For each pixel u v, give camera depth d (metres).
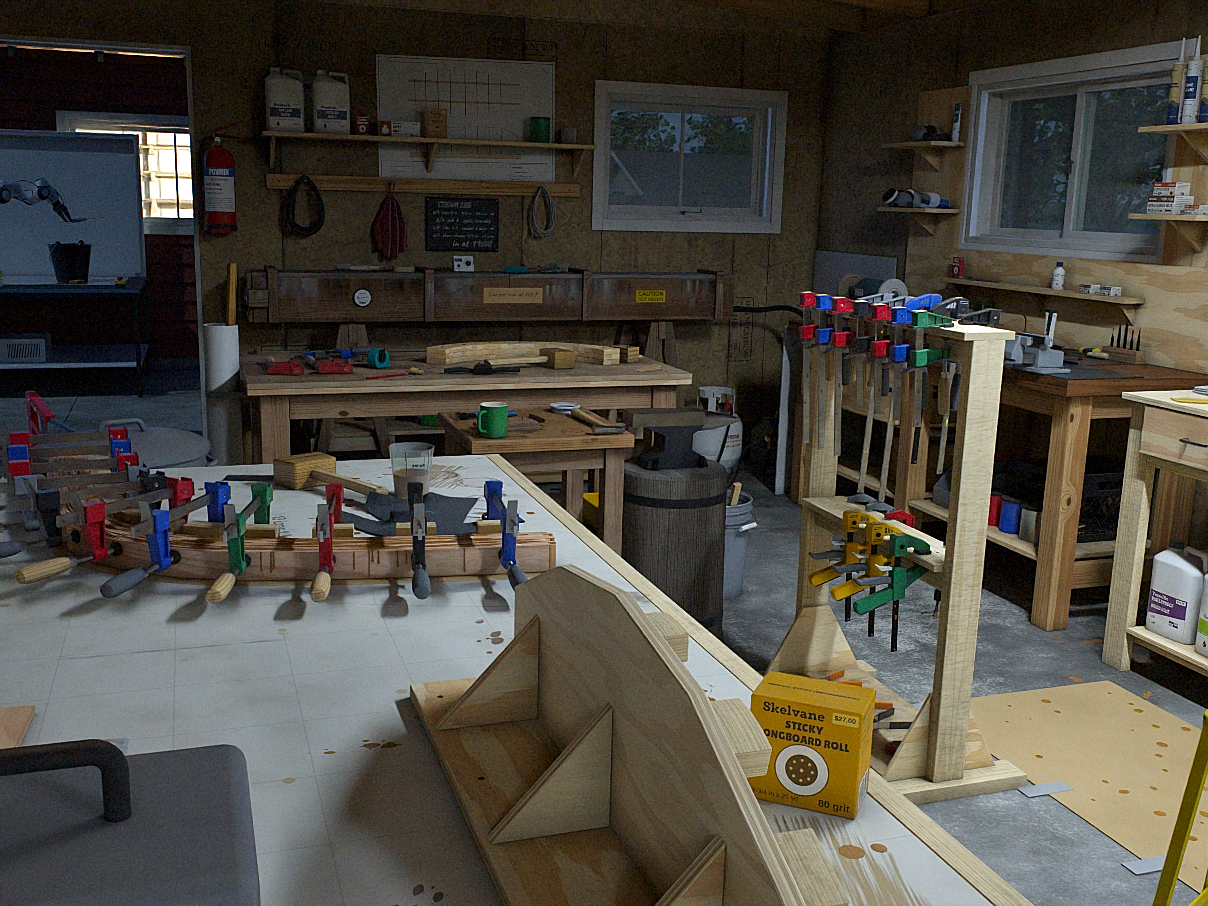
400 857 1.192
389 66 5.899
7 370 9.407
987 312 2.953
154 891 0.586
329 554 1.973
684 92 6.404
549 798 1.195
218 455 4.074
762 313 6.835
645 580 2.086
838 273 6.611
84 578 2.016
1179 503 4.302
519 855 1.167
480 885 1.147
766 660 3.889
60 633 1.765
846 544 3.189
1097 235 4.831
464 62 6.012
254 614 1.866
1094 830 2.872
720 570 3.934
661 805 1.081
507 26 6.045
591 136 6.301
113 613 1.854
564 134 6.117
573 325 6.484
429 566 2.066
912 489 5.027
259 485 2.121
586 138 6.295
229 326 4.001
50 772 0.699
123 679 1.606
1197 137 4.125
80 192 9.232
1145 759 3.246
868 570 3.091
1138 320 4.534
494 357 4.432
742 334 6.822
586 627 1.271
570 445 3.535
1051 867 2.705
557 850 1.178
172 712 1.509
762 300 6.818
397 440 6.301
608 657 1.206
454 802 1.303
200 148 5.601
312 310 5.633
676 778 1.044
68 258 8.678
